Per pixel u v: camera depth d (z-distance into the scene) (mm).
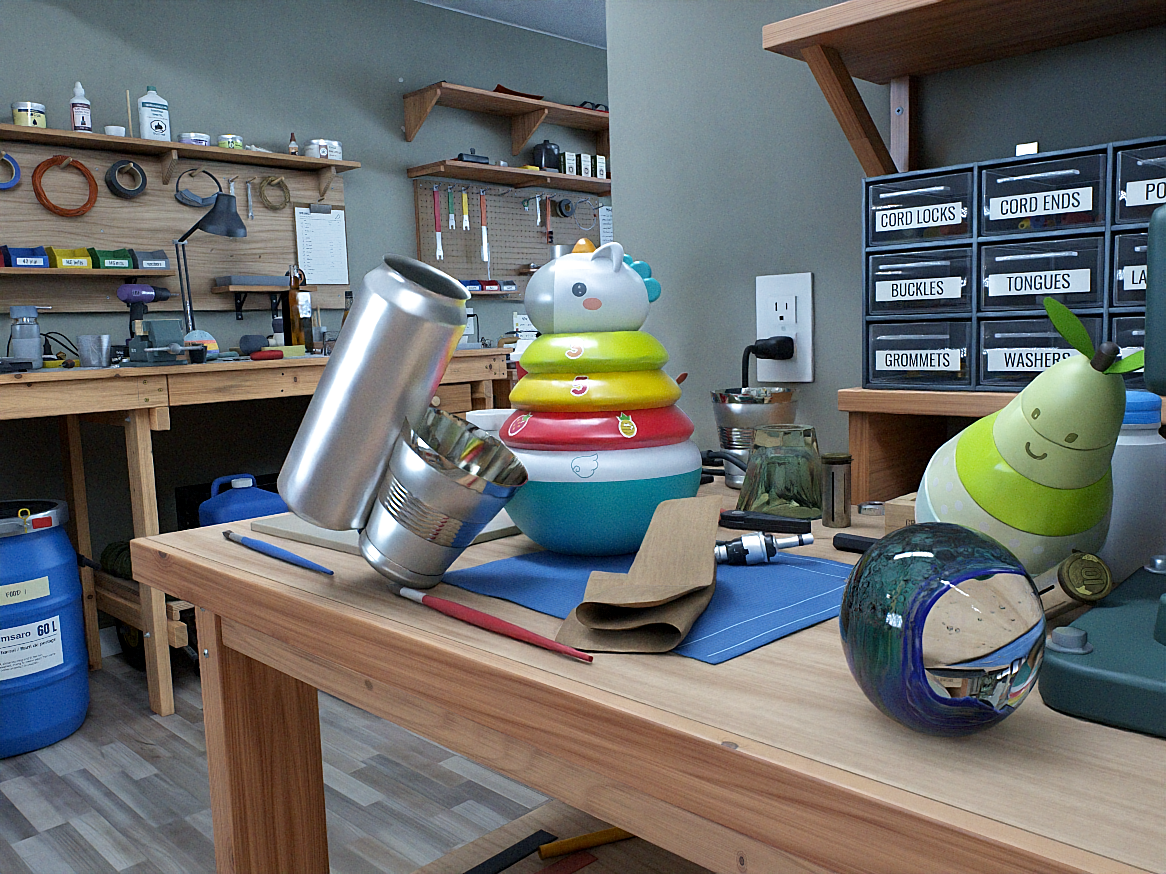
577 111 4356
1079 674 376
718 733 378
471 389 3498
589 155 4522
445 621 536
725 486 941
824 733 374
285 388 2907
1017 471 489
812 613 524
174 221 3341
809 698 409
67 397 2479
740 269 1073
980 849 299
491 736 548
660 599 466
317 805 866
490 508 577
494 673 463
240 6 3504
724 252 1085
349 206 3865
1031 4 702
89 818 2170
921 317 764
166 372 2628
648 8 1125
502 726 463
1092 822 303
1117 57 791
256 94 3565
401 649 518
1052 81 827
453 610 537
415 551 579
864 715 390
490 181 4349
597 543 648
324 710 2746
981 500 505
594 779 491
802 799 344
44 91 3069
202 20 3410
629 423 635
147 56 3285
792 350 1024
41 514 2519
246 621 649
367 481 586
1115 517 562
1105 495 496
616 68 1169
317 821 867
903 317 775
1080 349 454
